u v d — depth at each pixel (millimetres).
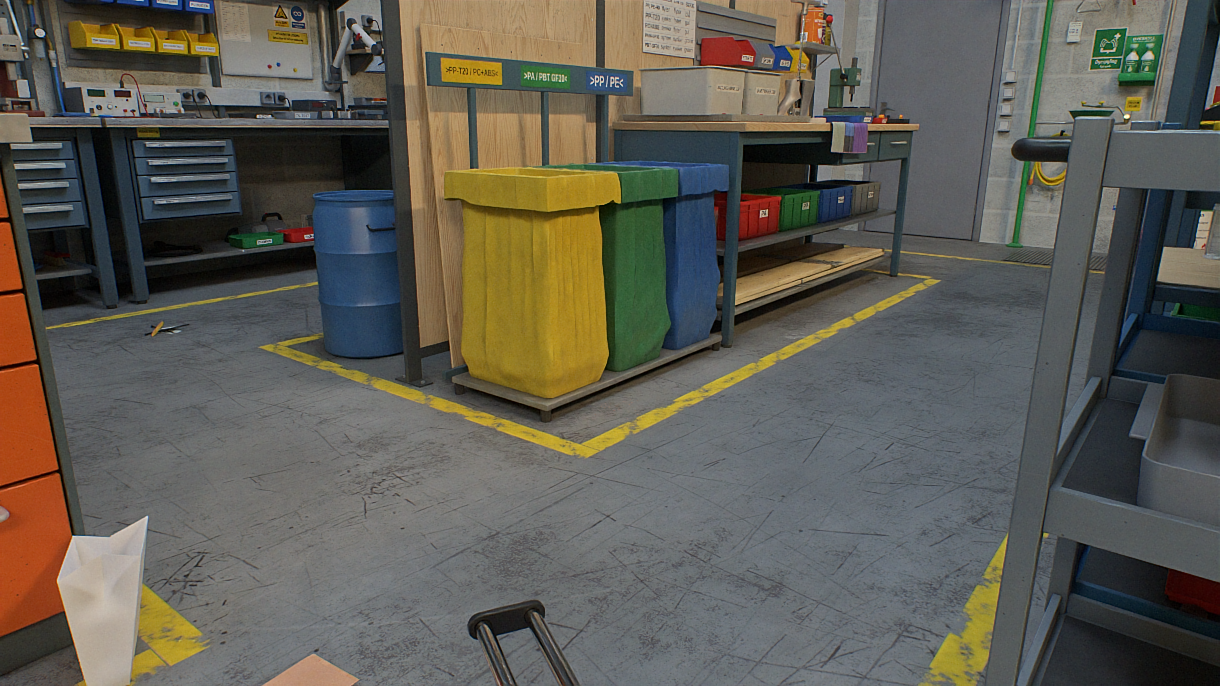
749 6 4091
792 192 4022
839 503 1896
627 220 2582
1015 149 741
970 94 6044
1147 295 1469
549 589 1537
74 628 1209
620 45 3324
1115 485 834
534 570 1602
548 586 1547
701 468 2083
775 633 1409
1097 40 5467
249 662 1324
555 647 973
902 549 1692
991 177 6066
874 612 1472
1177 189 653
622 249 2582
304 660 1327
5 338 1196
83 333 3355
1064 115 5682
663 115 3172
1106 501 738
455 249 2704
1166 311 3179
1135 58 5284
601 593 1526
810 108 4862
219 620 1434
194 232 4680
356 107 5257
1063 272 711
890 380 2814
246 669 1307
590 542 1711
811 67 4760
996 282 4598
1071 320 714
